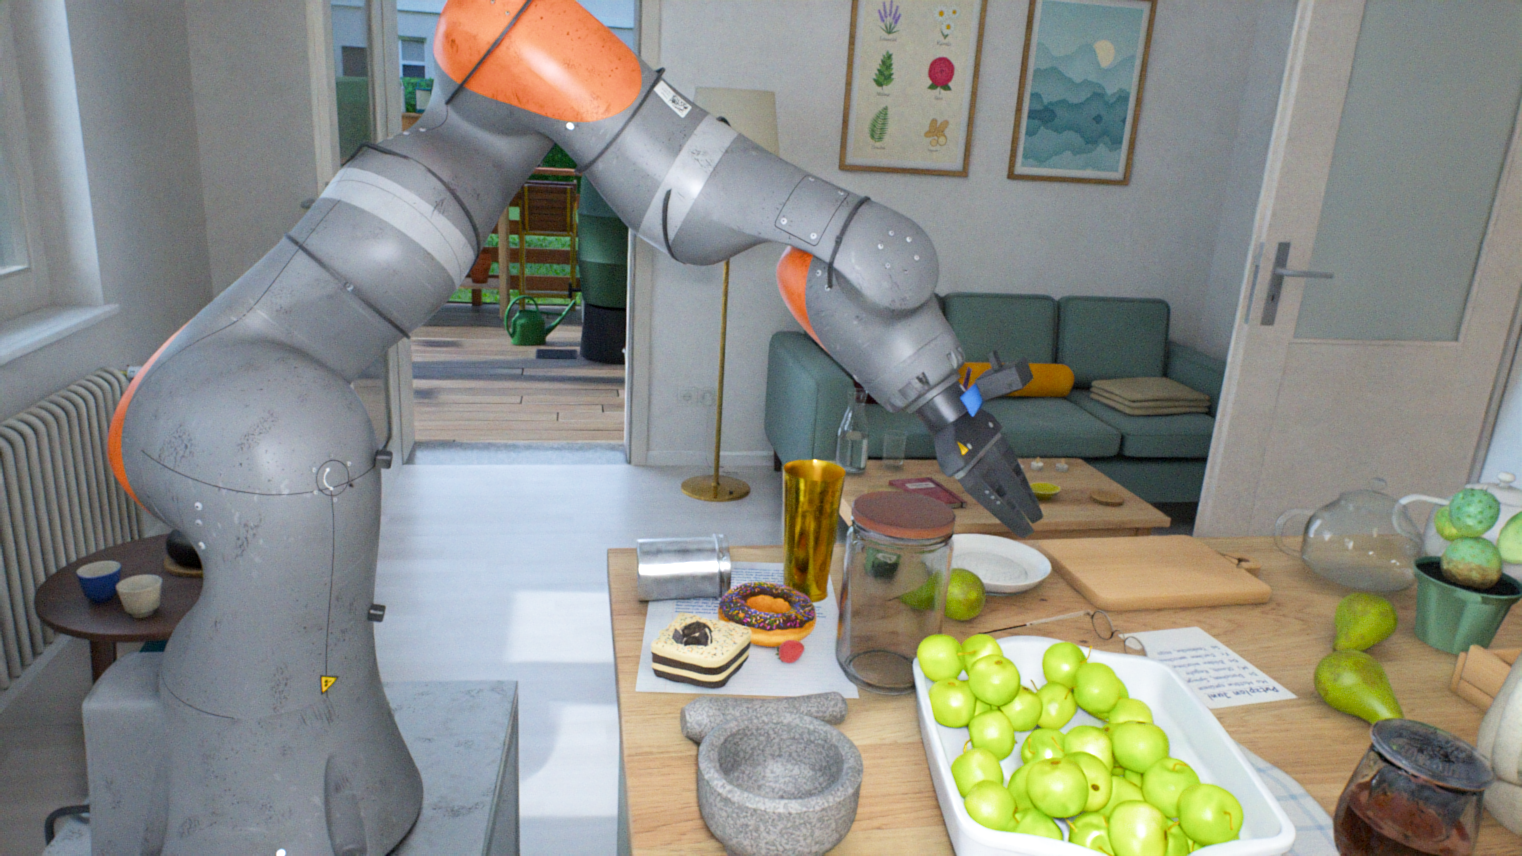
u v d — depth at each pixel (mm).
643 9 3727
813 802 682
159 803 851
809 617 1044
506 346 6202
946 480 3010
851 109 3975
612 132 901
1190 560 1275
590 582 3169
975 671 850
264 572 764
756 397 4268
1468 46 2734
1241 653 1085
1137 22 4078
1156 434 3677
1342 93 2693
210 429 740
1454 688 1029
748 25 3823
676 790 807
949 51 3977
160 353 815
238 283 840
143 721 842
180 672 810
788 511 1111
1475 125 2808
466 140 941
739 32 3825
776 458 4259
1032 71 4060
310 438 762
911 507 952
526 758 2294
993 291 4320
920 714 879
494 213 939
